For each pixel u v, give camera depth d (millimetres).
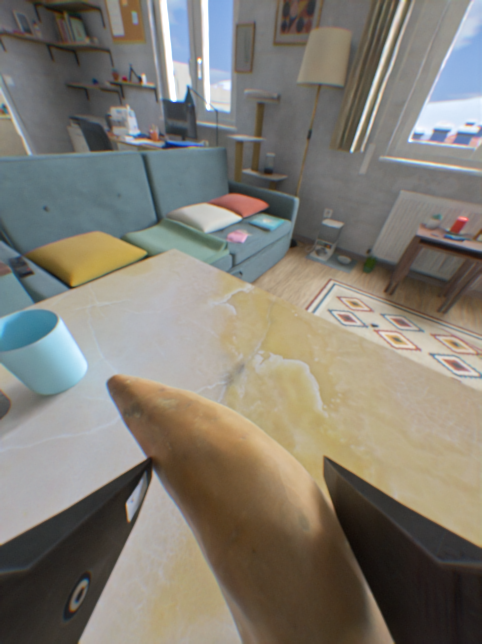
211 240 1465
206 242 1472
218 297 504
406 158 2007
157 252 1341
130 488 86
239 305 489
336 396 346
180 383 341
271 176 2446
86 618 67
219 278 561
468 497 264
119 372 347
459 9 1508
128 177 1489
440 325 1812
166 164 1671
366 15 1688
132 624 183
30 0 2789
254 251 1750
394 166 2018
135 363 361
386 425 319
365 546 77
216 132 2753
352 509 83
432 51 1655
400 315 1867
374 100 1792
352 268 2409
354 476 90
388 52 1615
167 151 1661
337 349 417
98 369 348
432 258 2127
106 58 3079
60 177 1216
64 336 280
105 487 82
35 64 3082
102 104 3531
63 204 1269
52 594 57
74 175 1262
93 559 69
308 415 320
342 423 316
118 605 189
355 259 2580
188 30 2425
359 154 2109
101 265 1120
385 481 269
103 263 1129
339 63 1675
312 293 2012
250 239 1711
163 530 223
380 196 2182
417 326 1780
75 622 64
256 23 2048
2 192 1071
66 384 302
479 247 1645
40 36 2967
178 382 342
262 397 335
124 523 83
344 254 2638
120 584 197
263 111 2260
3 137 4356
